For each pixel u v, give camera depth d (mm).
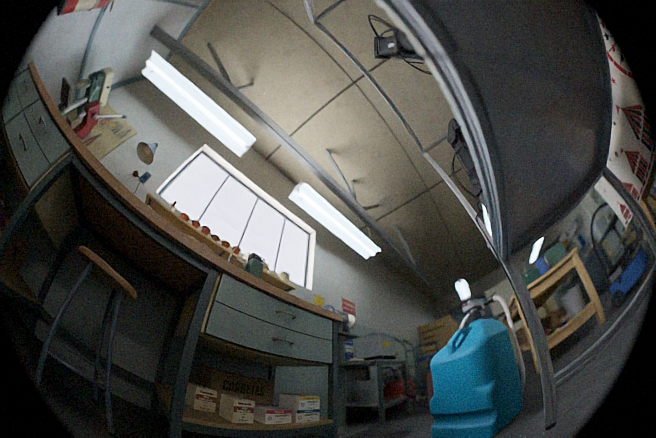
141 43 871
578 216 1622
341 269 2754
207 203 1701
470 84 219
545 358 221
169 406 302
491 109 237
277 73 1901
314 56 1773
